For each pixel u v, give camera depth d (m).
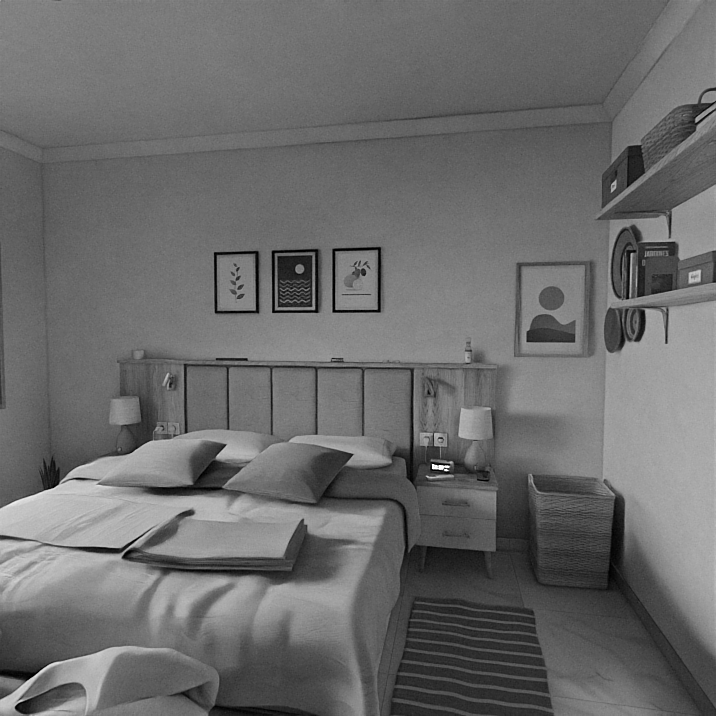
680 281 1.640
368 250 3.193
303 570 1.510
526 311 3.026
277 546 1.552
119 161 3.513
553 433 3.043
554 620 2.361
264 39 2.224
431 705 1.809
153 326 3.525
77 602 1.339
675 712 1.788
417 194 3.129
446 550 3.120
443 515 2.759
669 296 1.680
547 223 2.991
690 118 1.516
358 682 1.154
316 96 2.758
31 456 3.573
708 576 1.763
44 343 3.675
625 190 1.889
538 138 2.977
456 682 1.921
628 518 2.558
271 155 3.299
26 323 3.517
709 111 1.383
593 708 1.806
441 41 2.236
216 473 2.375
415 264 3.153
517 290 3.022
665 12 2.013
